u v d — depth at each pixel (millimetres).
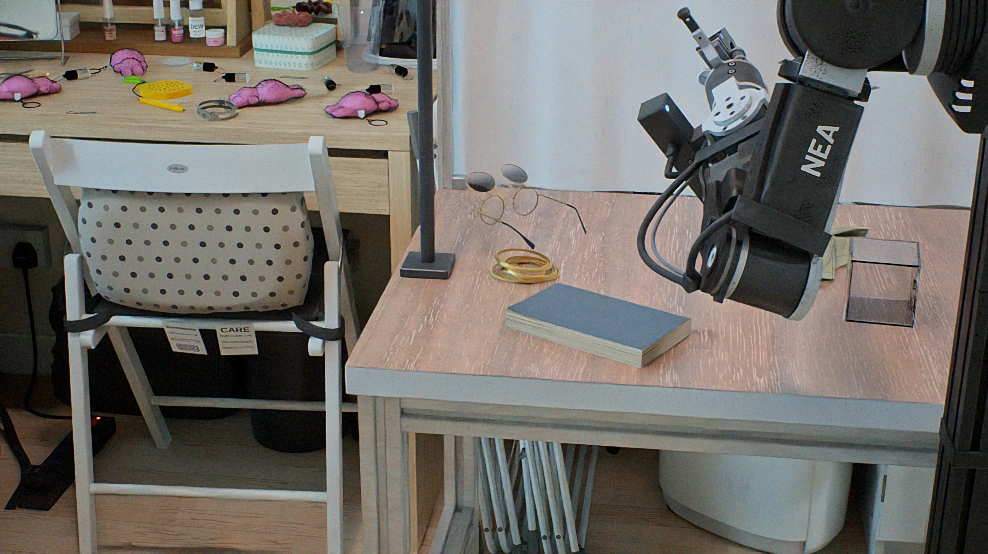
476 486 2294
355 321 2516
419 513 2537
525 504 2707
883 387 1546
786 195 1148
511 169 2133
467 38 2063
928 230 1975
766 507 2505
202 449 2892
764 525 2520
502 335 1663
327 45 2647
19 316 3154
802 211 1150
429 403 1604
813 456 1565
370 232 2969
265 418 2861
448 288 1787
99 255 2287
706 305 1742
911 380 1561
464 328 1680
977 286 1224
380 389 1594
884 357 1613
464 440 2232
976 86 1128
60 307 2952
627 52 2041
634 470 2822
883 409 1522
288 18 2649
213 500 2716
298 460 2853
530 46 2060
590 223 1996
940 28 1117
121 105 2407
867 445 1561
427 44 1725
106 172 2210
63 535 2603
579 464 2796
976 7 1115
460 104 2103
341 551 2433
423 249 1824
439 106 2076
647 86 2056
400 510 1661
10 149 2370
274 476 2797
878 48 1123
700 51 1441
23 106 2393
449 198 2087
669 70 2044
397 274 1828
